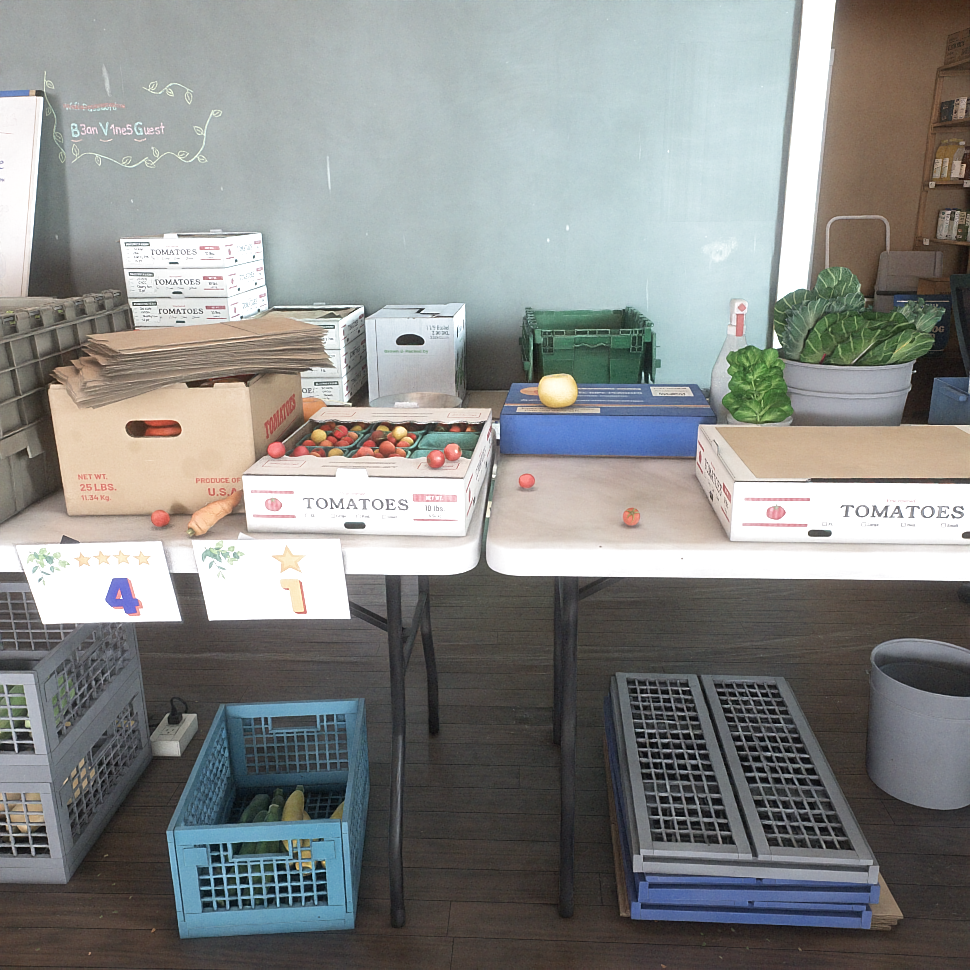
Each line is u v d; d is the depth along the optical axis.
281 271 3.565
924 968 1.521
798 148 3.312
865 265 6.877
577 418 1.739
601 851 1.790
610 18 3.238
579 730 2.191
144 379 1.345
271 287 3.586
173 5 3.306
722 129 3.325
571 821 1.569
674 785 1.735
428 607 1.980
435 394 2.010
